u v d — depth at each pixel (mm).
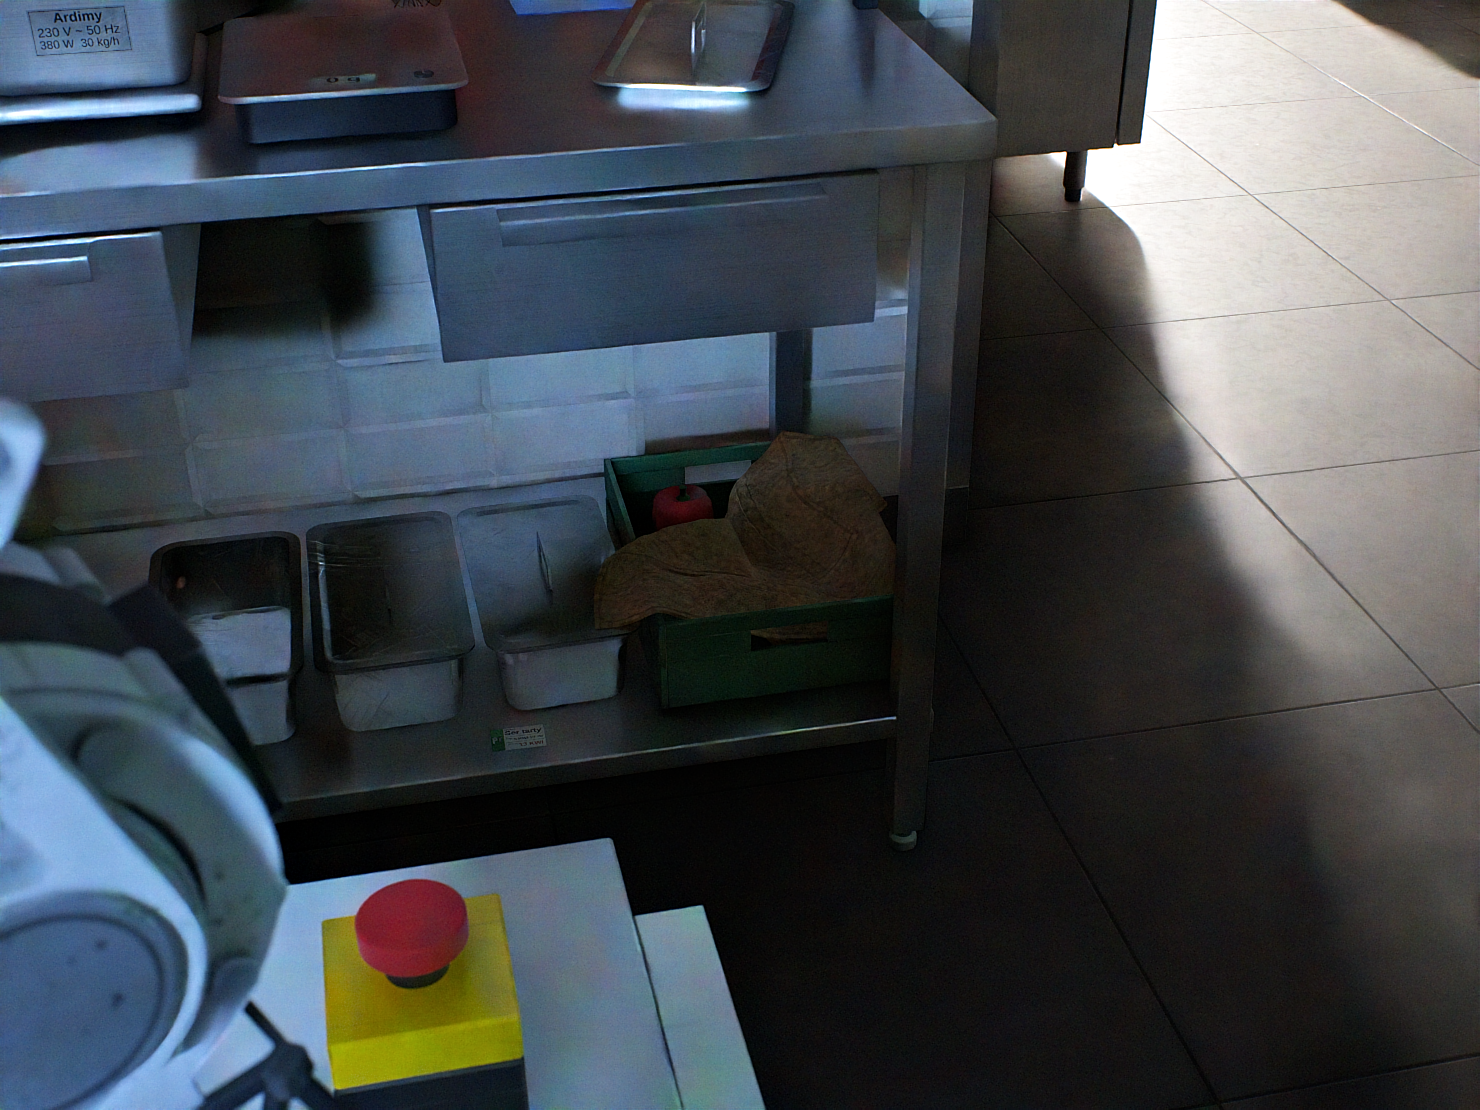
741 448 2375
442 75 1644
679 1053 708
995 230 3885
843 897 2107
